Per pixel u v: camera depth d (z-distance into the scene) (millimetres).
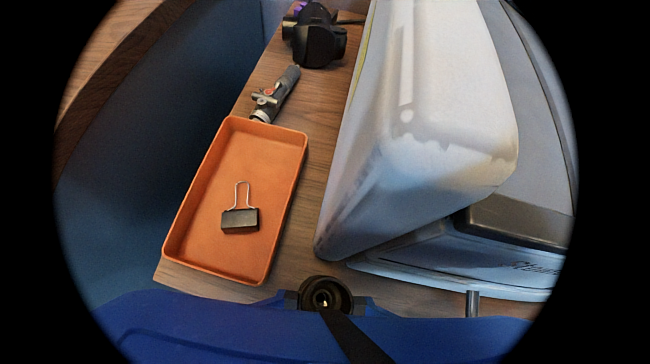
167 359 63
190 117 295
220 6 282
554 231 53
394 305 201
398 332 89
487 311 201
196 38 258
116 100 177
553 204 67
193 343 72
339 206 80
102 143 174
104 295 200
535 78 96
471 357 69
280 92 269
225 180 236
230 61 356
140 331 73
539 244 53
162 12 183
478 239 64
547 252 63
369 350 59
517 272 87
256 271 202
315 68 317
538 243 53
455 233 64
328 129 275
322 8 300
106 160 182
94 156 168
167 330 76
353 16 382
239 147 253
